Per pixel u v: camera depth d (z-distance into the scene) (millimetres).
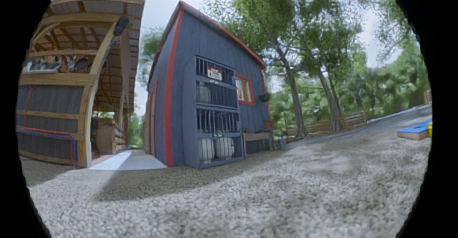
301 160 1187
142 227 272
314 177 634
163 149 1773
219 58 2606
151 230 272
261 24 4855
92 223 163
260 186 718
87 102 958
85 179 514
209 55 2432
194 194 666
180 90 1885
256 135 2307
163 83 2096
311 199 395
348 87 19848
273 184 709
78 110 858
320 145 1943
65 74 657
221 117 2310
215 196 624
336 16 4549
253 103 3013
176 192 680
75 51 810
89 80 962
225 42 2887
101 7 951
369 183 259
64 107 689
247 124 2739
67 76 688
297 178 700
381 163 320
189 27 2227
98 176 683
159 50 3602
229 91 2197
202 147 1434
